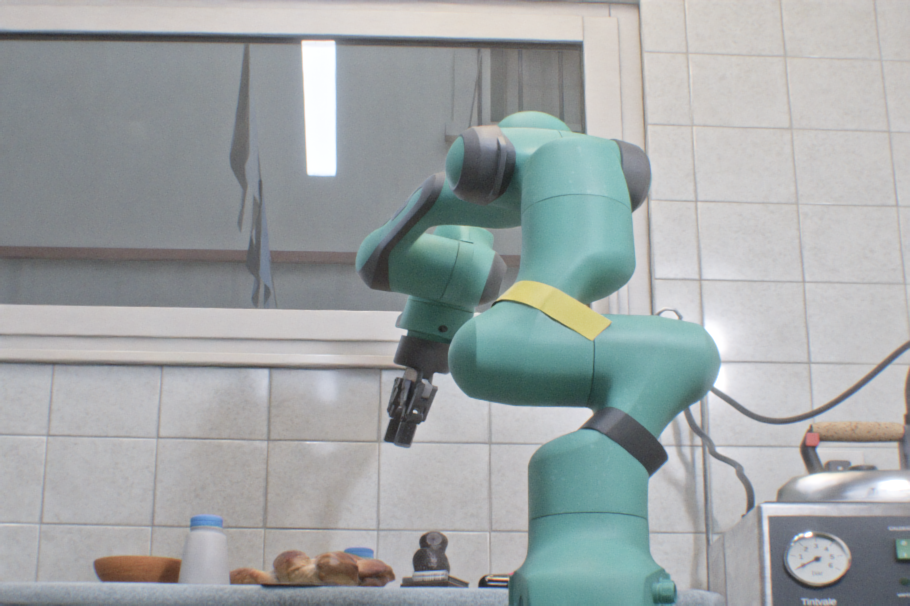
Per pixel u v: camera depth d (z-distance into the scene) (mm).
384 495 2703
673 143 2950
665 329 1845
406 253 2396
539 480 1795
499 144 2026
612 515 1760
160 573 2318
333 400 2755
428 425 2748
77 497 2677
